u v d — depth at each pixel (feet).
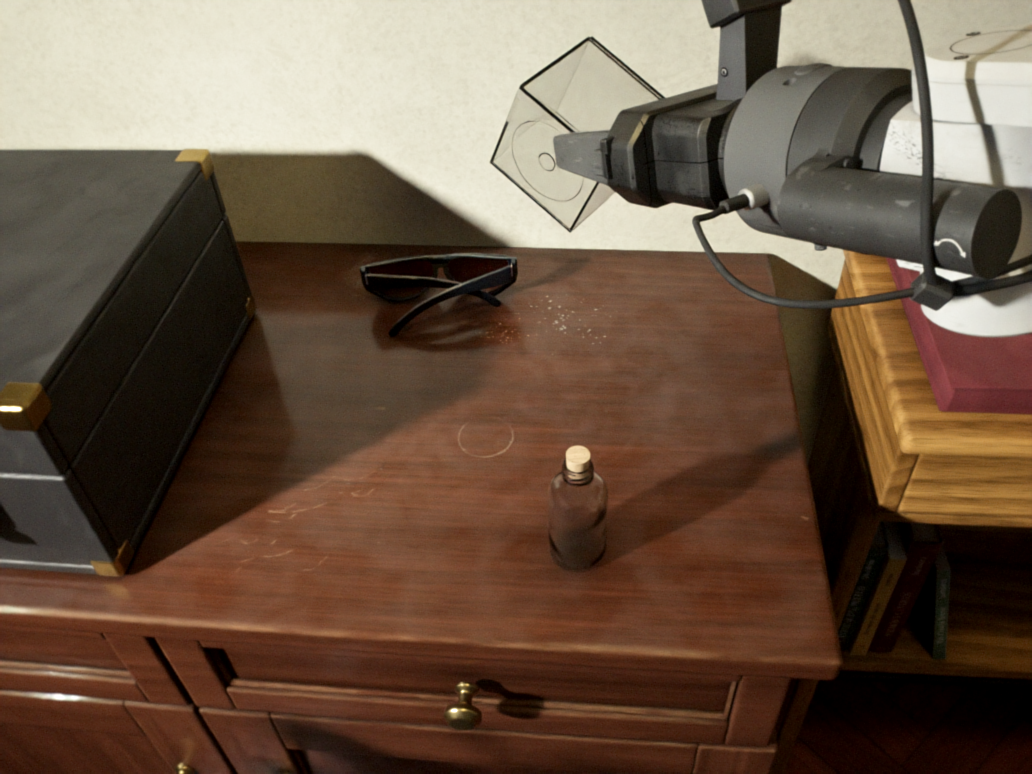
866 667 3.163
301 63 2.587
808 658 1.818
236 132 2.760
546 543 2.052
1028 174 1.128
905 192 1.141
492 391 2.432
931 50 1.188
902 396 2.090
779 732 3.515
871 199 1.173
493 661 1.991
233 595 1.972
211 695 2.235
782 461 2.213
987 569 3.417
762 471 2.191
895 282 2.406
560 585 1.967
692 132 1.519
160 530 2.113
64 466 1.765
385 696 2.176
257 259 2.934
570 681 2.081
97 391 1.873
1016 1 2.292
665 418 2.336
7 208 2.162
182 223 2.221
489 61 2.536
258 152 2.803
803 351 3.167
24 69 2.670
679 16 2.402
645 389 2.419
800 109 1.355
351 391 2.450
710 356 2.509
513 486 2.181
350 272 2.862
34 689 2.315
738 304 2.678
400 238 2.983
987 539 3.343
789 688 2.090
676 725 2.127
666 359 2.506
